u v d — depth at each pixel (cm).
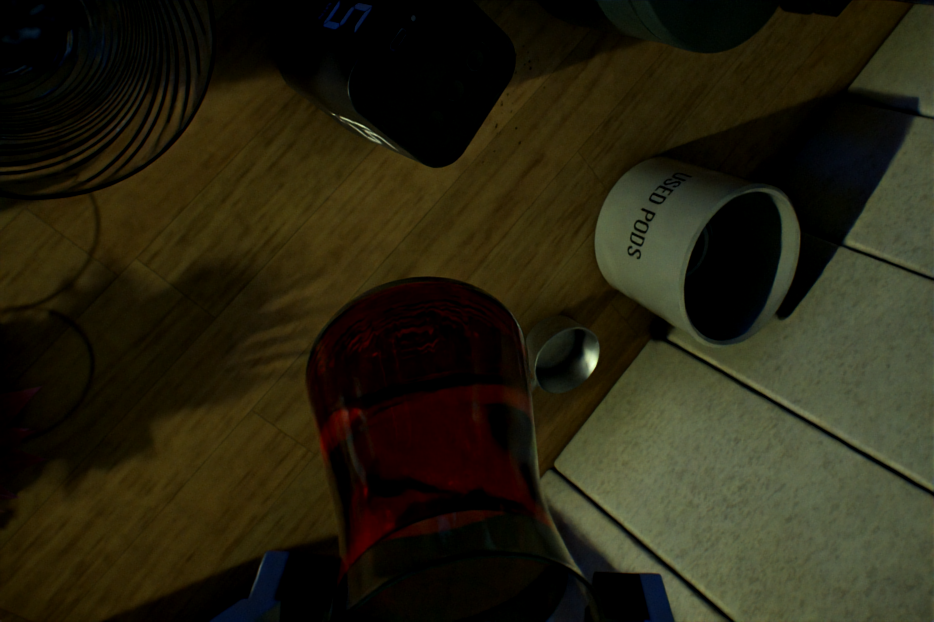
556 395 51.0
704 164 53.1
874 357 45.7
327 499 44.0
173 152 35.7
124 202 35.2
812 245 52.1
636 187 47.9
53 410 35.6
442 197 43.4
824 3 49.3
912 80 56.2
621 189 48.5
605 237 48.4
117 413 37.1
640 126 49.5
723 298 50.3
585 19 41.6
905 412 43.0
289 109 38.0
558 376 49.2
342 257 41.2
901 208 50.5
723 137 53.5
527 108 44.9
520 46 43.7
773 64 54.4
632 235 46.6
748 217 50.2
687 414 49.3
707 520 44.8
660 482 47.5
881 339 46.1
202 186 36.7
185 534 40.2
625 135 49.1
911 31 58.9
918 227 49.2
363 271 42.0
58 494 36.6
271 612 17.8
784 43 54.4
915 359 44.4
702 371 50.6
